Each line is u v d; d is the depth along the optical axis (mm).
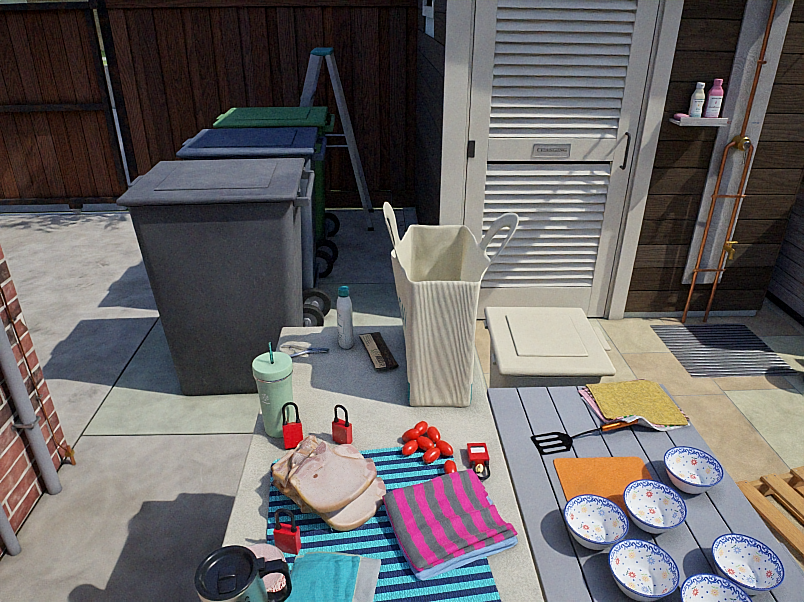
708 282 3468
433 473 1164
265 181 2527
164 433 2620
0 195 5205
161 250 2464
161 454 2495
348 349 1581
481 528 1019
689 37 2845
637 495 1470
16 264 4273
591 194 3247
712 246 3360
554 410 1834
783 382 2987
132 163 5191
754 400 2851
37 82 4782
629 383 1939
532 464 1619
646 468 1600
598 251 3382
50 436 2358
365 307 3707
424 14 3906
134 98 4938
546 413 1820
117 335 3375
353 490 1010
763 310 3695
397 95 5031
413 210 5399
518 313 2327
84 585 1921
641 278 3456
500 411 1829
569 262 3436
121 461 2453
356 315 3613
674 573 1242
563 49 2878
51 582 1927
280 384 1193
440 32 3032
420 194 4644
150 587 1921
